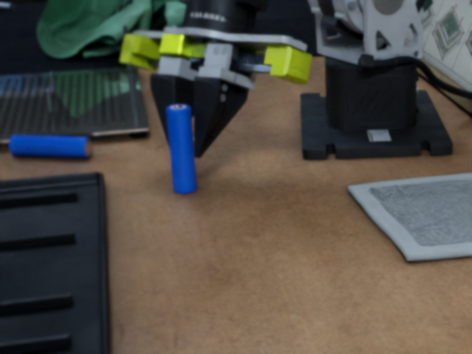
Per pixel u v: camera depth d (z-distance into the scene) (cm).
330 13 83.9
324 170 79.6
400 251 64.7
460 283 60.3
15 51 119.9
